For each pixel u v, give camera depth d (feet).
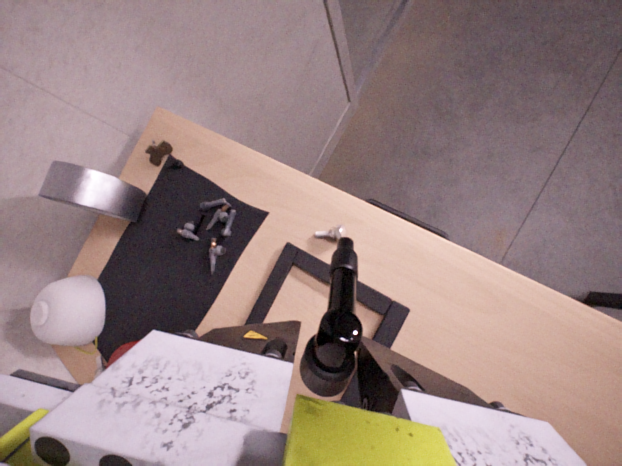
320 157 3.902
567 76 3.267
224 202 1.143
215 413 0.167
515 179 3.286
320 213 1.010
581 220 3.001
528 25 3.510
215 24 1.715
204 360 0.210
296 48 2.446
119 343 1.247
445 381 0.286
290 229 1.042
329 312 0.351
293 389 0.939
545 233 3.096
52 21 1.120
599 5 3.266
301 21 2.335
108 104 1.436
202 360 0.209
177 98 1.741
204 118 1.986
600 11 3.252
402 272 0.879
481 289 0.796
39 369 1.278
